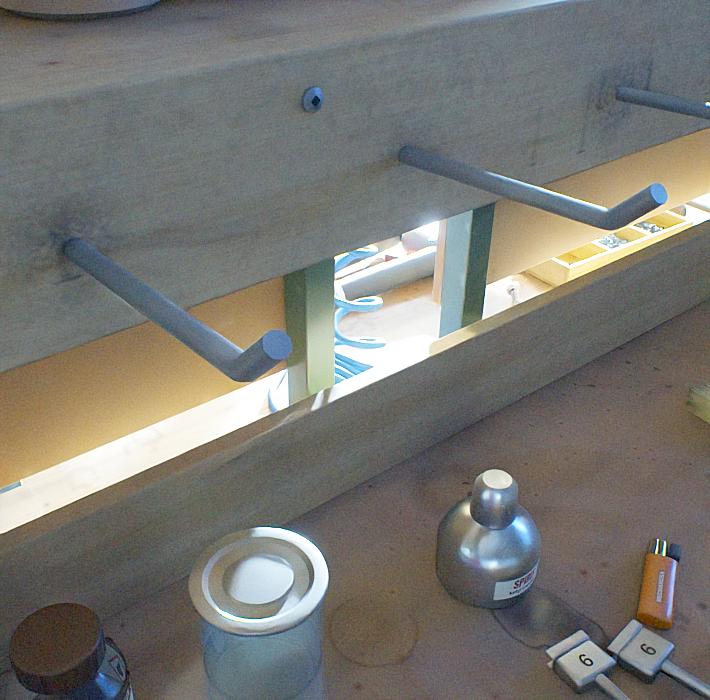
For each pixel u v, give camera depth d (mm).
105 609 607
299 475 677
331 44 251
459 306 815
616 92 347
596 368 887
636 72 350
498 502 597
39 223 218
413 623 614
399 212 299
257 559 512
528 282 1123
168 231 243
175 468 597
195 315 655
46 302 229
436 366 729
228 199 251
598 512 711
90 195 224
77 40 256
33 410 602
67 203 220
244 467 633
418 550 673
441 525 638
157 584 630
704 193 1074
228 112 239
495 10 289
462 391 770
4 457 604
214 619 473
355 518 701
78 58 240
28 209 215
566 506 716
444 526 631
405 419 734
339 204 279
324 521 698
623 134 363
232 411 884
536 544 620
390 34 263
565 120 334
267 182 257
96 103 214
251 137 247
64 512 560
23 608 560
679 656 594
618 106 352
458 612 623
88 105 213
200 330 179
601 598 636
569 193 892
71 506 565
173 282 252
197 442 842
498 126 311
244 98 240
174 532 617
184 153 235
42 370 592
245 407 890
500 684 573
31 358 233
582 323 851
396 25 269
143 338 634
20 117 204
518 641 602
